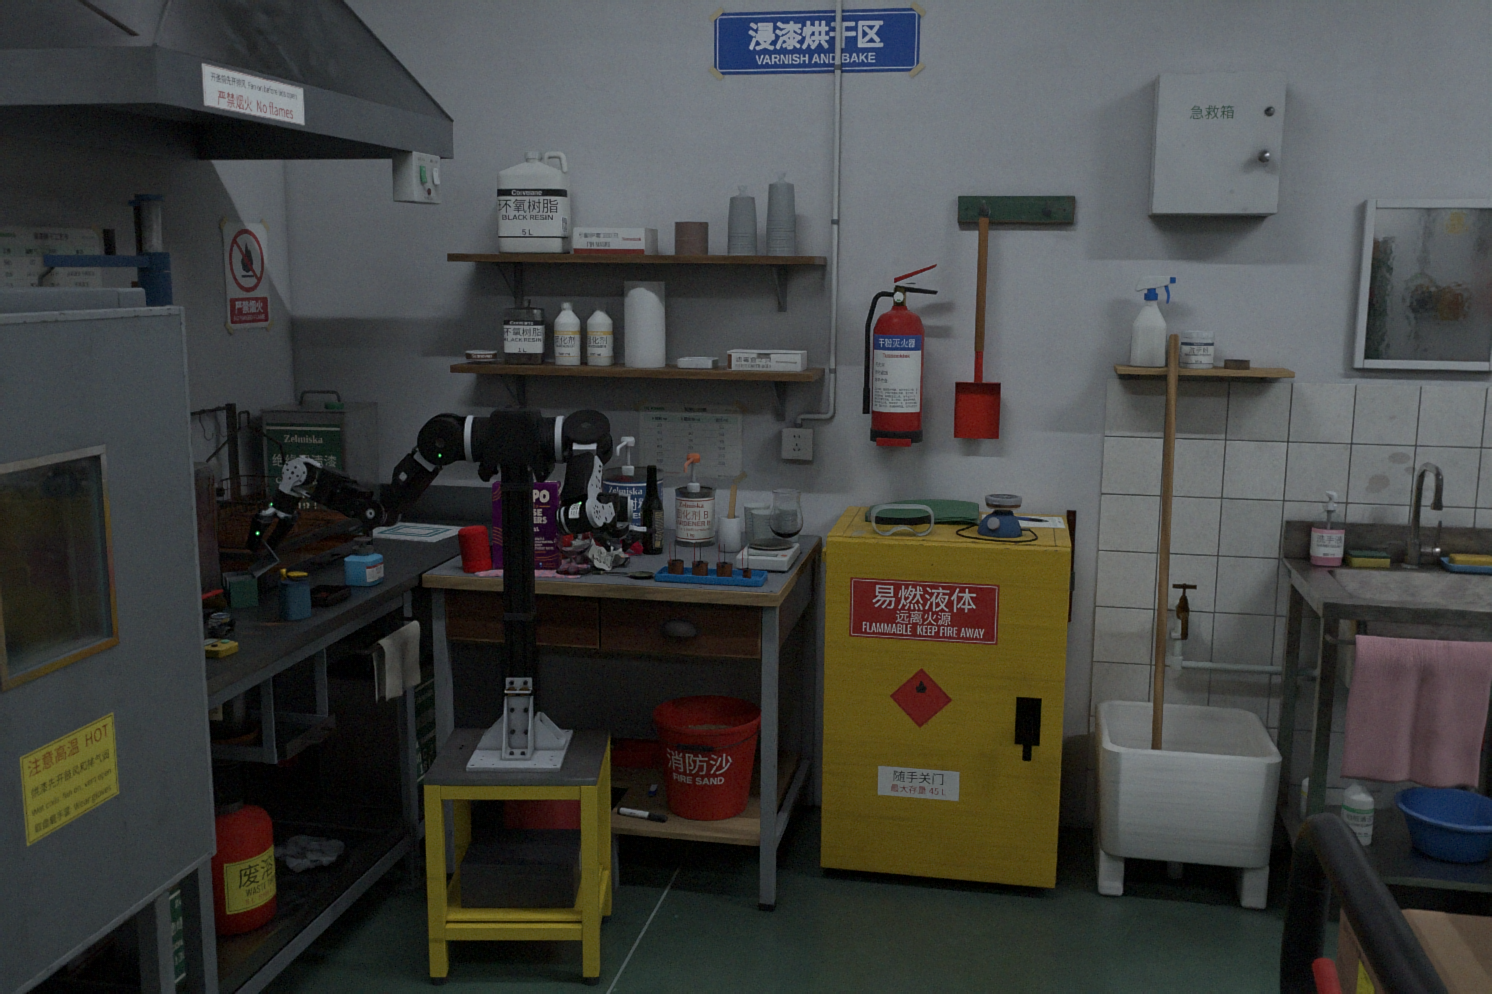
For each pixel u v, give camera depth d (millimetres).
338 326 4004
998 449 3697
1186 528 3630
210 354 3635
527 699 2996
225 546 3153
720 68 3673
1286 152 3442
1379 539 3528
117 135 3198
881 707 3376
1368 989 1729
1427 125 3371
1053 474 3679
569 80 3758
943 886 3451
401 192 3195
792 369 3595
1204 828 3291
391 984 2960
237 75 2458
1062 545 3269
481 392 3952
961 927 3237
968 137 3582
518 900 2989
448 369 3960
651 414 3864
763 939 3172
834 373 3730
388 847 3277
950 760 3364
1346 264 3457
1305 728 3654
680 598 3193
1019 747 3326
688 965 3051
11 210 2900
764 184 3703
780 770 3760
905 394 3564
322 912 3285
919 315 3680
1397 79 3367
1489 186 3366
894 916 3289
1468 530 3483
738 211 3570
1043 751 3316
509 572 2964
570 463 2859
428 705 3589
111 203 3217
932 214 3631
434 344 3956
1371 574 3435
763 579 3224
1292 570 3457
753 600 3160
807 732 3877
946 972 3030
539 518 3320
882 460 3762
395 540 3705
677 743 3354
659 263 3792
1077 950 3133
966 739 3348
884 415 3584
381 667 3103
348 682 3461
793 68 3637
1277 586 3615
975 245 3623
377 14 3832
